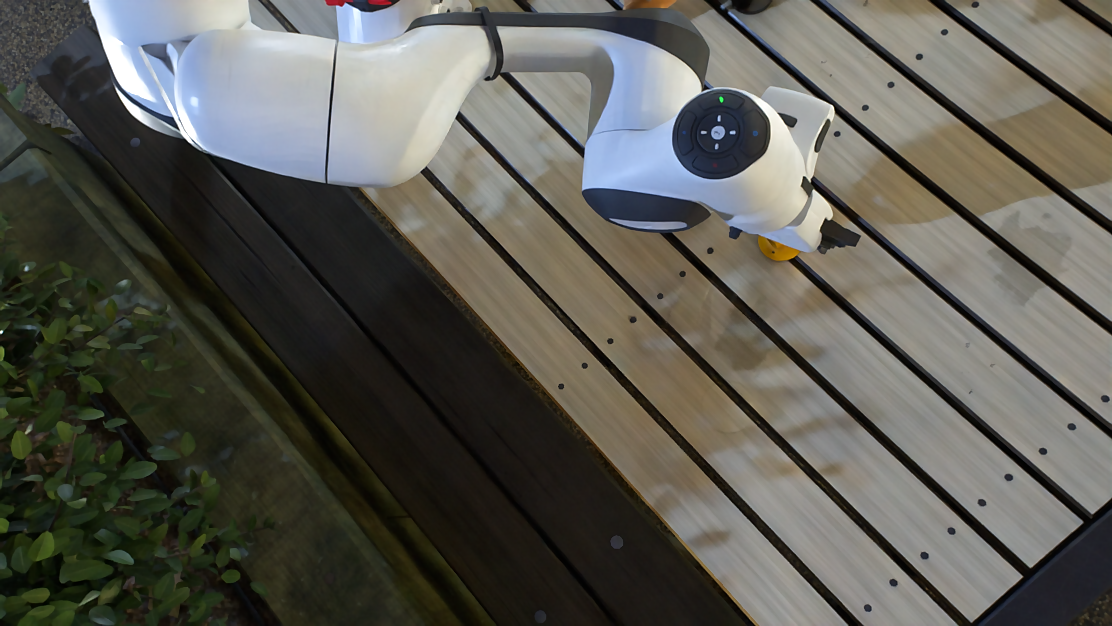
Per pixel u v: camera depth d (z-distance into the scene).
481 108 1.193
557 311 1.898
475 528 1.383
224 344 1.470
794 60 1.128
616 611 1.322
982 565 0.979
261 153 0.672
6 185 1.405
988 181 1.058
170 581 0.943
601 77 0.751
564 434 1.388
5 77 2.256
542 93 1.182
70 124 2.202
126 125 1.639
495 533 1.376
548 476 1.379
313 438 1.463
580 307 1.113
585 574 1.340
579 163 1.152
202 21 0.681
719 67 1.144
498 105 1.189
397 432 1.436
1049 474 0.985
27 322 1.080
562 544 1.355
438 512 1.398
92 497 1.031
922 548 0.992
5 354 1.146
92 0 0.683
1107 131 1.049
